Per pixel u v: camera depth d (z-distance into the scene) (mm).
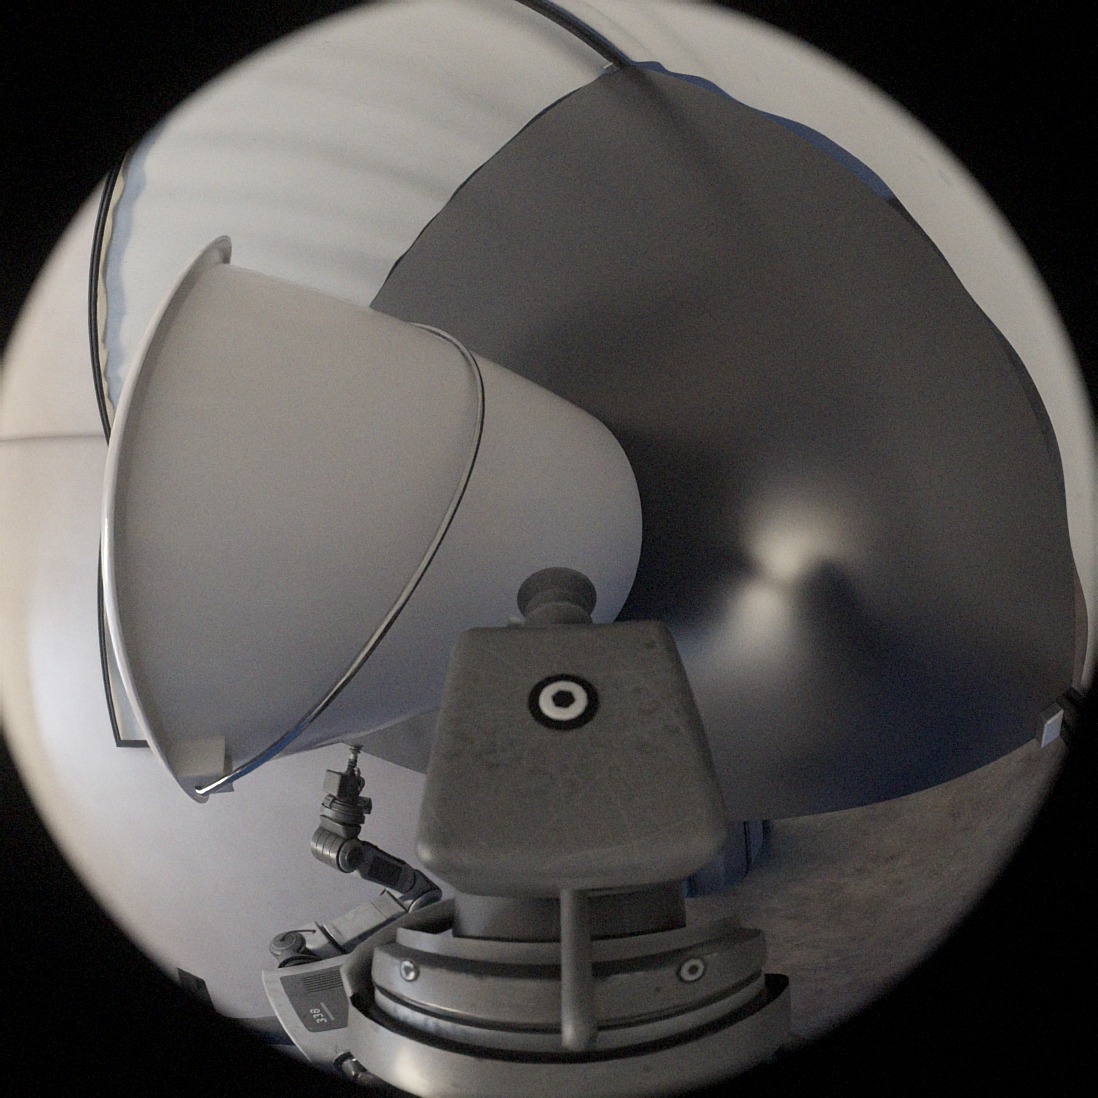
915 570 134
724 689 211
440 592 134
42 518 401
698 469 227
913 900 317
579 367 291
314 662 103
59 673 367
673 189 216
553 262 309
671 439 239
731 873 644
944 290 93
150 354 52
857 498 159
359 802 502
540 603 113
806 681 176
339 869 361
